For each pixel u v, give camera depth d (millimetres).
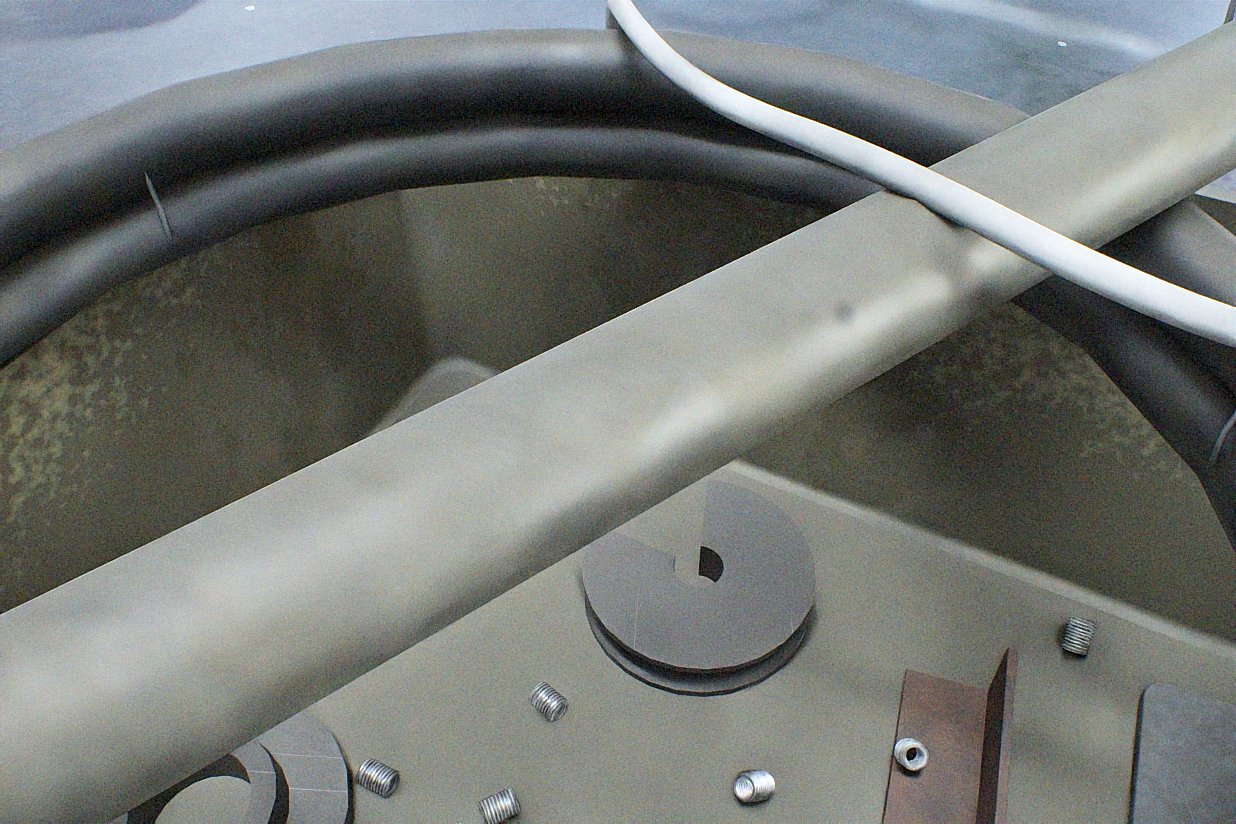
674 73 340
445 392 616
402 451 201
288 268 489
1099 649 489
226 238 417
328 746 449
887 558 528
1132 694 473
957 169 267
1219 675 479
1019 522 502
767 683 480
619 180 488
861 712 469
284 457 531
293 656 185
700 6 1245
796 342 232
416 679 484
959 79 1114
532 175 440
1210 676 479
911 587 515
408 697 478
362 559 190
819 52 393
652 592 487
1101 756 453
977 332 446
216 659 179
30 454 394
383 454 201
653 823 436
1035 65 1132
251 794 420
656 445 216
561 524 210
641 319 229
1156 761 444
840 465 536
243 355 480
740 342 226
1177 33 1178
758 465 566
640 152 425
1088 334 350
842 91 382
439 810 441
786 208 453
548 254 542
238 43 1198
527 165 434
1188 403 316
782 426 242
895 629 499
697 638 469
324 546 188
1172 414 321
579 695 477
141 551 188
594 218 511
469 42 404
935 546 532
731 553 502
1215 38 315
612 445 212
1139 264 320
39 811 169
